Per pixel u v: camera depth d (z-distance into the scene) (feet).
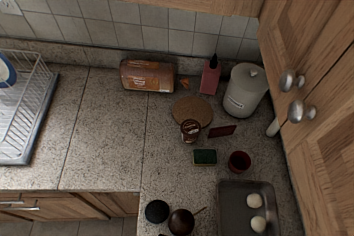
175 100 3.139
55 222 4.801
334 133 0.852
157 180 2.540
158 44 2.949
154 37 2.853
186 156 2.749
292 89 1.116
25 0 2.376
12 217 3.913
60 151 2.505
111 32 2.759
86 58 3.044
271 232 2.443
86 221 4.914
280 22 1.301
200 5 1.596
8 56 2.949
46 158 2.441
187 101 3.123
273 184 2.773
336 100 0.815
